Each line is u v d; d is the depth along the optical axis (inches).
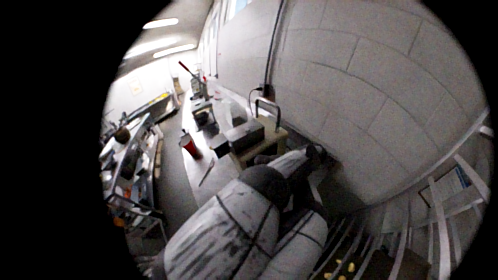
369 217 24.16
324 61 12.78
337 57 11.00
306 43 11.74
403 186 13.30
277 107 14.25
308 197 2.69
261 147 15.03
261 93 25.11
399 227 16.07
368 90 11.49
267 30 12.28
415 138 8.97
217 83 52.85
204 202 12.66
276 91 23.83
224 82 42.78
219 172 17.72
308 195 2.76
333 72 13.30
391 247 12.20
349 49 8.84
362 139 16.73
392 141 12.58
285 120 27.64
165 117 62.11
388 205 17.62
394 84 7.92
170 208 21.75
